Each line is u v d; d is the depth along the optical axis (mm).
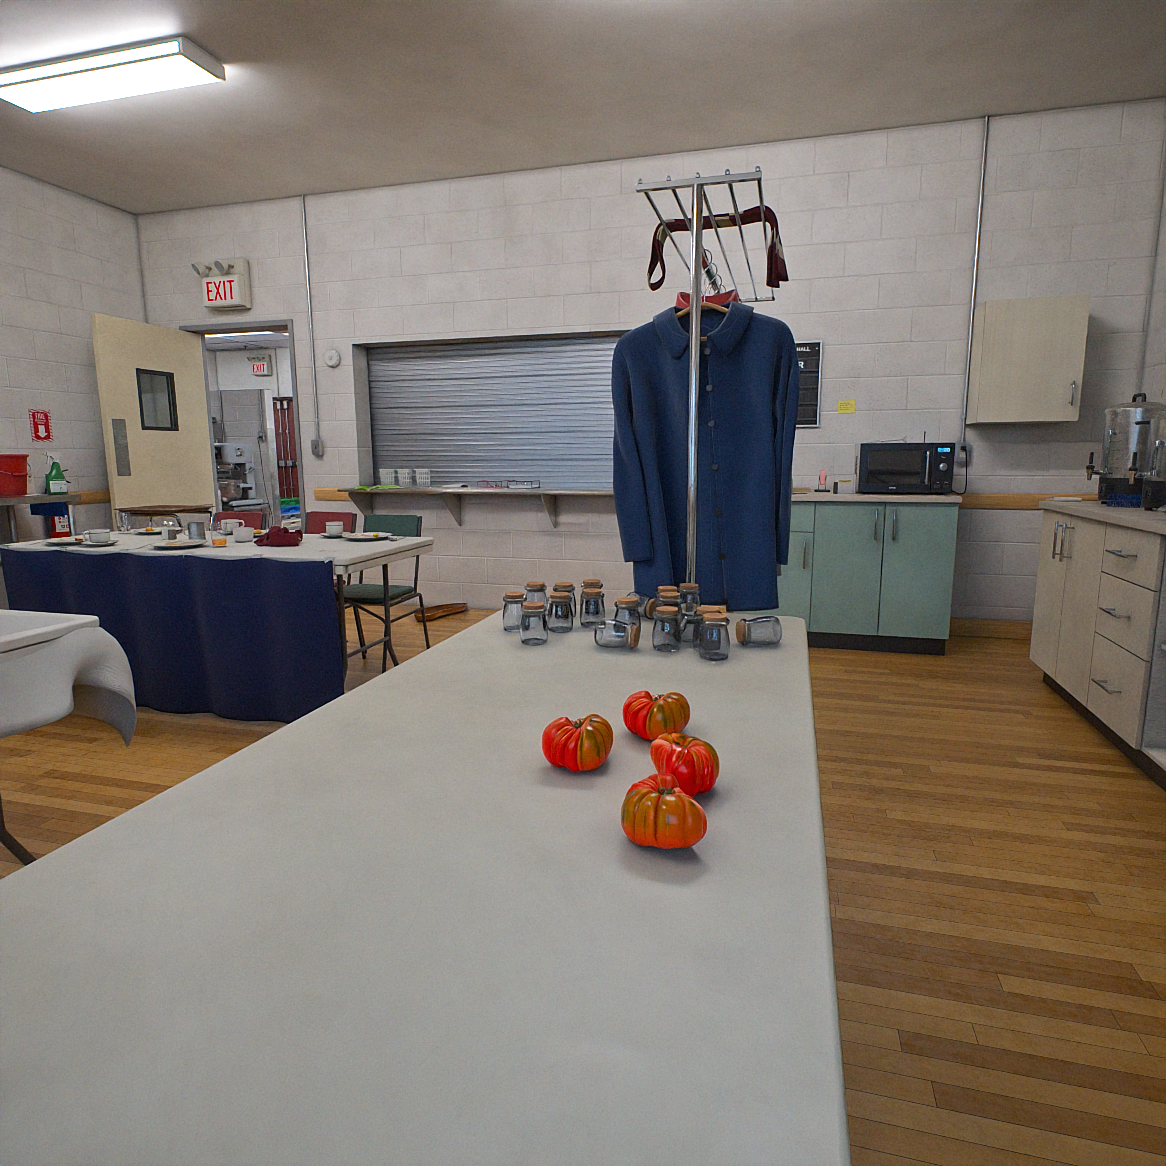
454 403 5483
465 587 5452
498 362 5333
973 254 4245
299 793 864
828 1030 505
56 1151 420
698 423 1834
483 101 3903
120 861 721
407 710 1142
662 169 4625
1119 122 3966
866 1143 1216
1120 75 3670
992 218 4192
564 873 696
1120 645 2677
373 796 855
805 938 601
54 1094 458
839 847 2129
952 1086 1325
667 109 4006
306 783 890
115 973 564
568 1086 461
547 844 748
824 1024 510
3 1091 460
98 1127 435
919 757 2754
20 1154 418
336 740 1024
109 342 5075
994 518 4432
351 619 5125
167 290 5739
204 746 2896
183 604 3061
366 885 678
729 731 1049
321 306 5407
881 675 3770
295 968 569
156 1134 430
